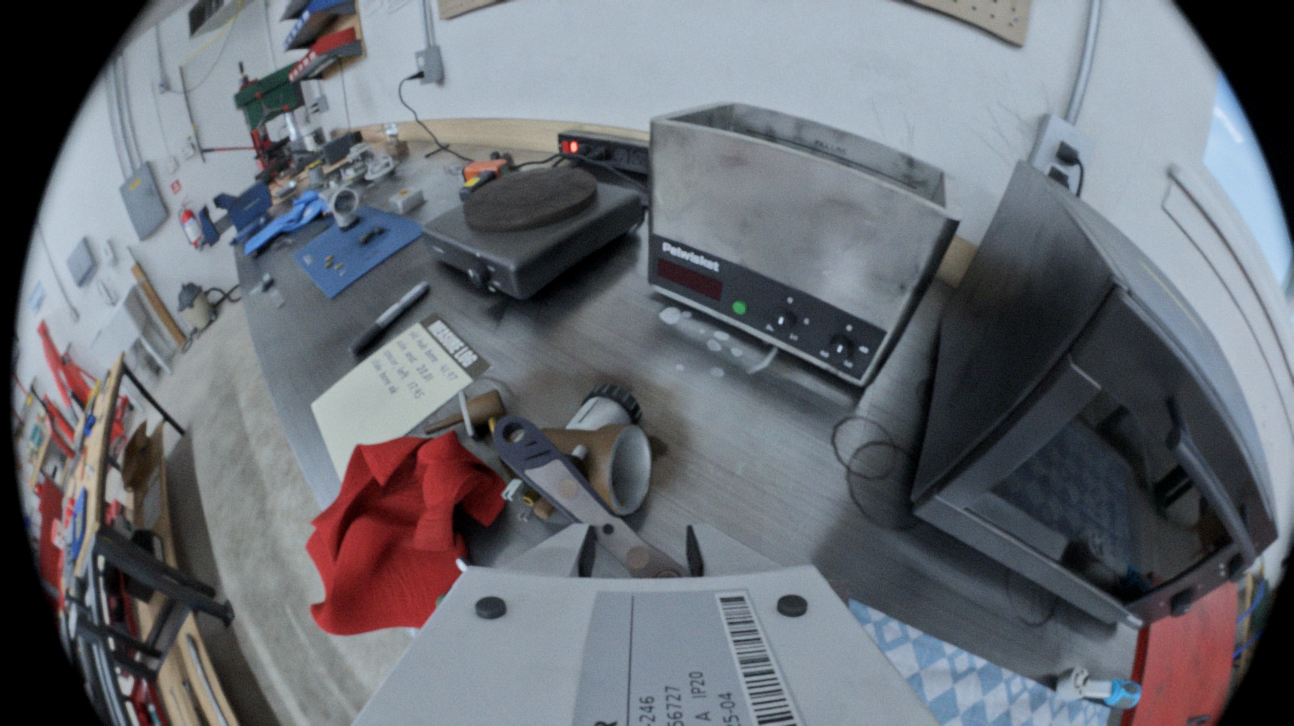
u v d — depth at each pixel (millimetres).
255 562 919
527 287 410
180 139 922
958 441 233
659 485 303
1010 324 209
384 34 726
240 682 590
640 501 260
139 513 655
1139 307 83
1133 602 134
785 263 316
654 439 328
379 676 797
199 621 658
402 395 348
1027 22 165
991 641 206
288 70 976
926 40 291
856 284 288
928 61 313
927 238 226
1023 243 214
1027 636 200
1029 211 210
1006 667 188
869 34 332
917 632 222
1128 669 129
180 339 1695
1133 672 134
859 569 258
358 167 799
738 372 376
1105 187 240
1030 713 152
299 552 993
